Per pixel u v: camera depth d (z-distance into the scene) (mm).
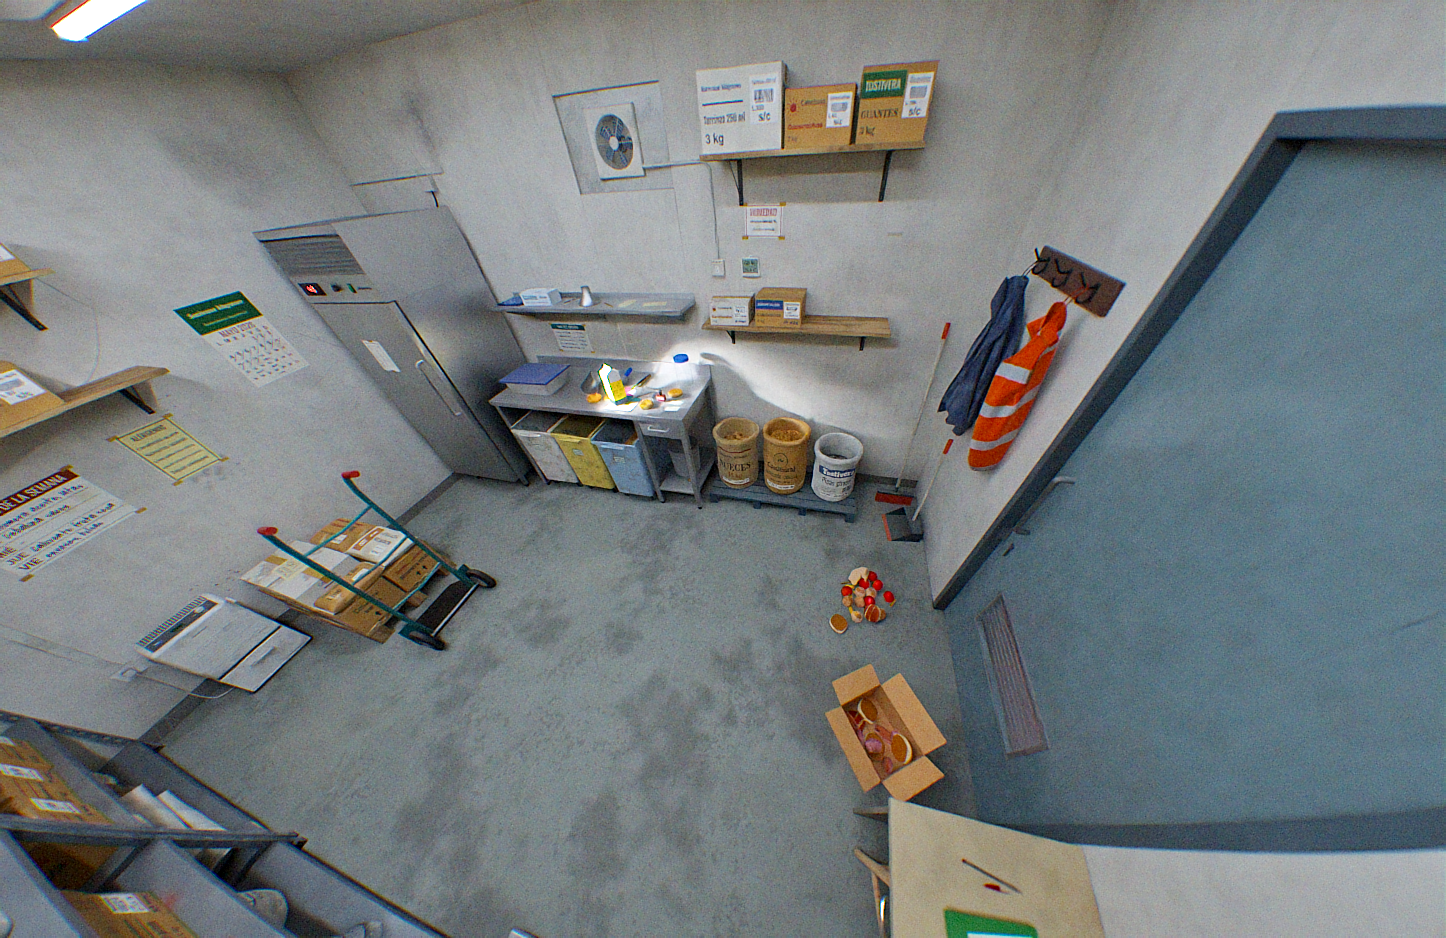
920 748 1440
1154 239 877
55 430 1338
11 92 1106
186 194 1582
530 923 1234
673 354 2507
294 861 1272
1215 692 656
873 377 2265
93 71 1271
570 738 1677
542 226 2093
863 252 1801
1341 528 513
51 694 1370
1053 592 1169
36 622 1328
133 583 1582
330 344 2214
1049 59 1220
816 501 2619
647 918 1237
